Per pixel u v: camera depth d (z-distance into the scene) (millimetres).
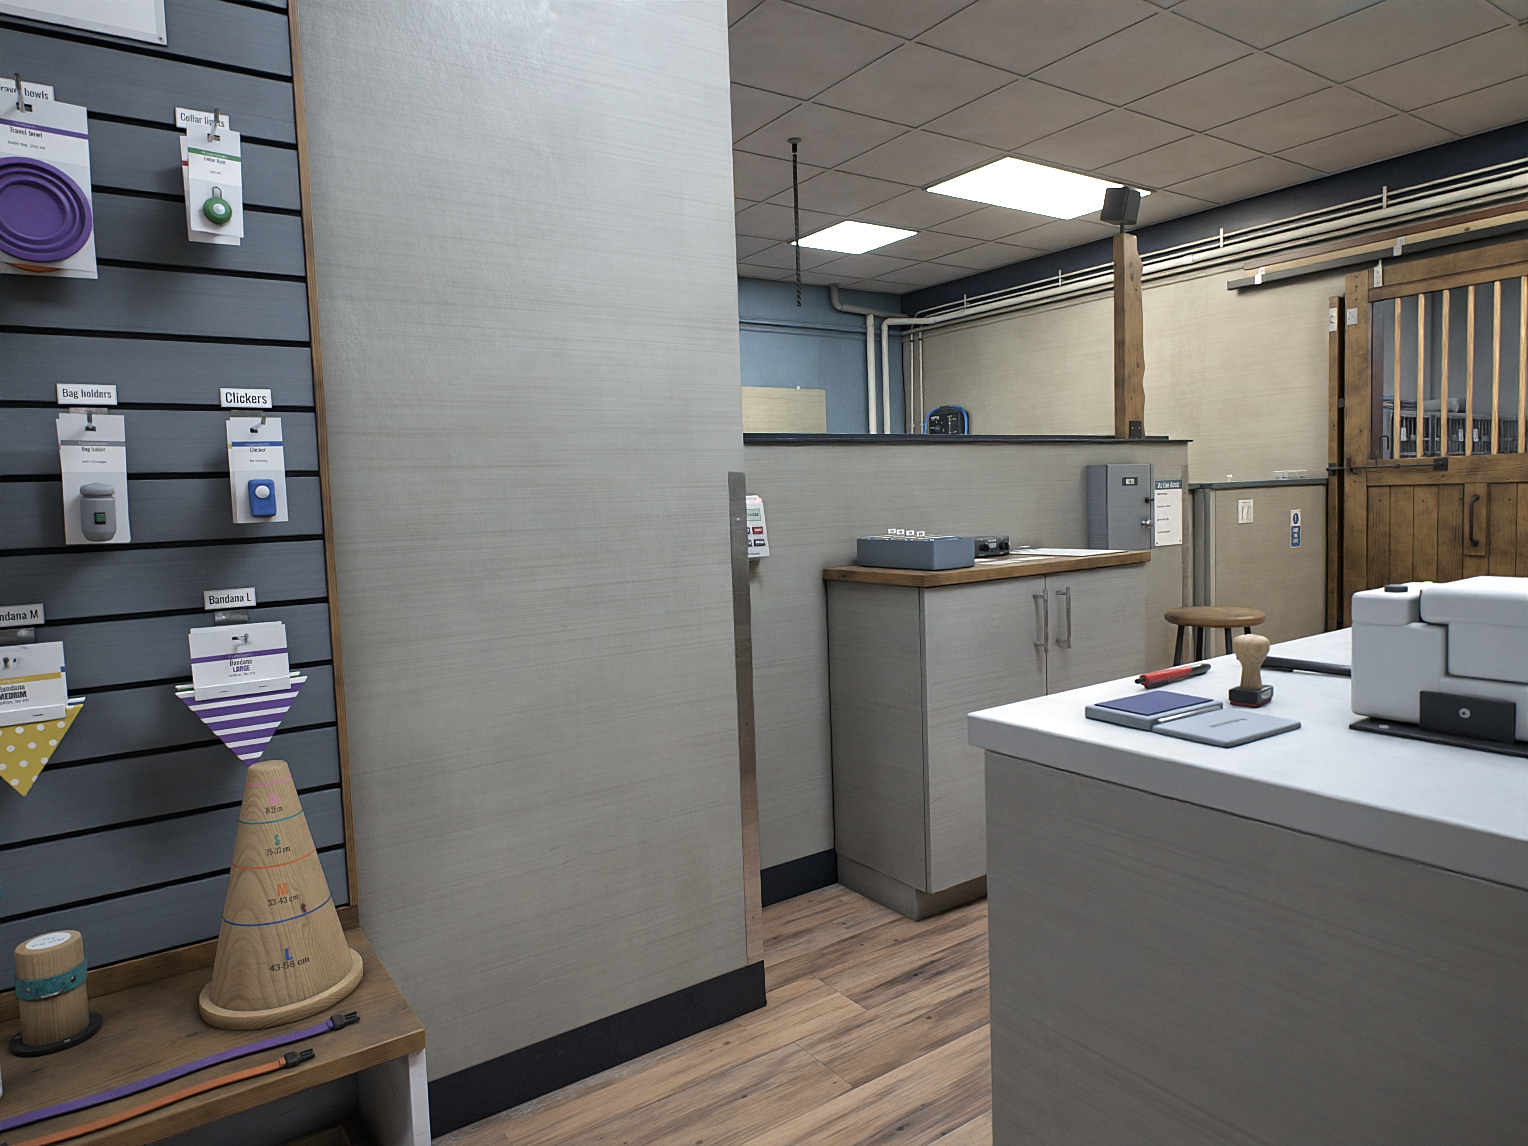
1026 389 6965
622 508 1858
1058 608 2645
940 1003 2072
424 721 1661
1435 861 564
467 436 1684
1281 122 4403
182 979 1426
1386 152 4870
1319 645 1141
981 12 3278
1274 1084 654
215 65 1430
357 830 1605
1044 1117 824
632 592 1877
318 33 1527
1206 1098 697
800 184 5020
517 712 1754
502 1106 1760
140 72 1369
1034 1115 833
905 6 3219
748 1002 2066
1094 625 2737
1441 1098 570
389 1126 1395
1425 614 734
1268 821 645
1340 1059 617
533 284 1741
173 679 1429
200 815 1446
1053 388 6770
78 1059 1224
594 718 1841
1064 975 795
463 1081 1720
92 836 1371
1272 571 4980
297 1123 1546
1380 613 759
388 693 1625
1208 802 679
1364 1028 604
